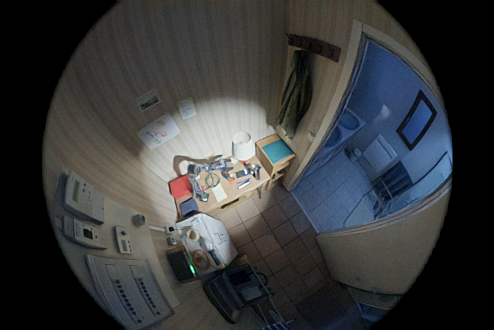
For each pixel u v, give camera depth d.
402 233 0.251
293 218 1.699
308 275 1.200
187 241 0.867
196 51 0.498
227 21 0.408
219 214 1.627
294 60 0.589
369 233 0.567
